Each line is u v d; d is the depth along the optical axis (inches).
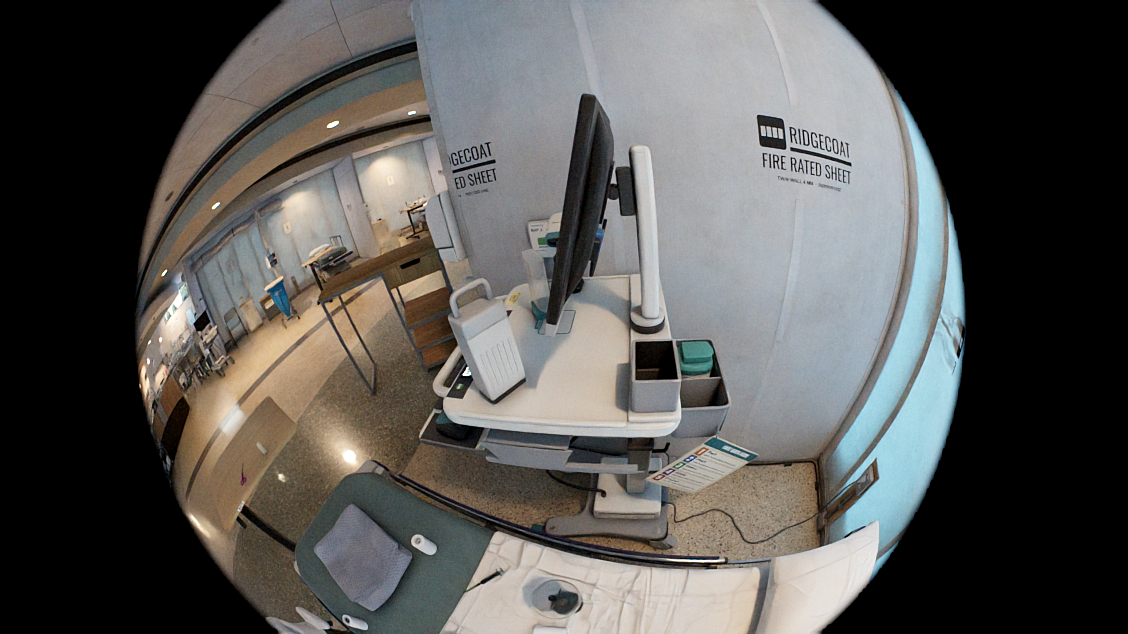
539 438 23.67
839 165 18.98
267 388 104.25
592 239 15.88
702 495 47.42
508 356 21.82
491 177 37.07
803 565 11.33
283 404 92.03
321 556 20.11
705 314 37.26
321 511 28.75
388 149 283.59
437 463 65.67
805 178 22.53
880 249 20.31
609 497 42.21
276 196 191.74
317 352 125.33
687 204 30.66
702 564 23.56
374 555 23.00
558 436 23.53
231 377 122.38
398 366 103.42
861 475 21.83
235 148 61.82
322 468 64.31
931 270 10.03
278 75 44.28
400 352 111.34
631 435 19.00
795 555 13.42
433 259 84.26
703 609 14.96
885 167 13.85
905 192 12.63
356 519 26.88
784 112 19.45
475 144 34.93
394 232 321.68
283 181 168.28
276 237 204.53
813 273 27.77
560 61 25.55
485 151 35.15
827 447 39.39
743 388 41.05
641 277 23.43
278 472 60.79
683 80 22.62
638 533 38.46
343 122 114.66
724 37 17.01
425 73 29.96
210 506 31.61
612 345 26.02
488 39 25.45
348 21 41.18
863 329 26.85
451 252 43.68
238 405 93.93
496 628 17.05
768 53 15.59
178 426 61.60
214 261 143.00
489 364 20.85
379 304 159.00
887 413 20.62
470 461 65.41
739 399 42.45
